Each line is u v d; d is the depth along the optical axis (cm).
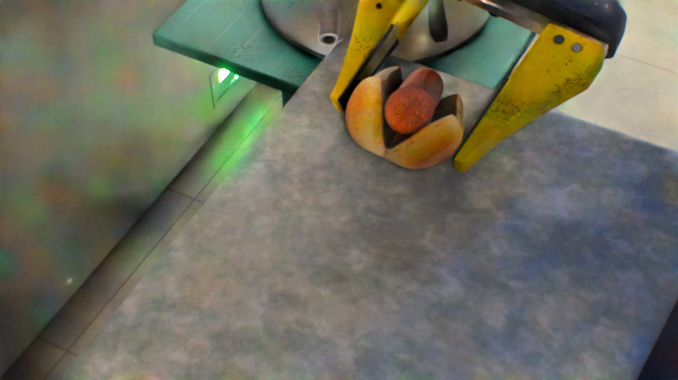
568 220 51.4
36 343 145.5
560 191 52.6
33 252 133.0
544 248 50.2
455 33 72.2
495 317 47.6
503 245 50.3
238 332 46.7
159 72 144.2
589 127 55.7
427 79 50.1
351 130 42.9
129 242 157.4
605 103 179.2
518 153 54.3
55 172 130.4
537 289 48.7
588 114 177.4
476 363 46.0
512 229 51.0
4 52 112.3
